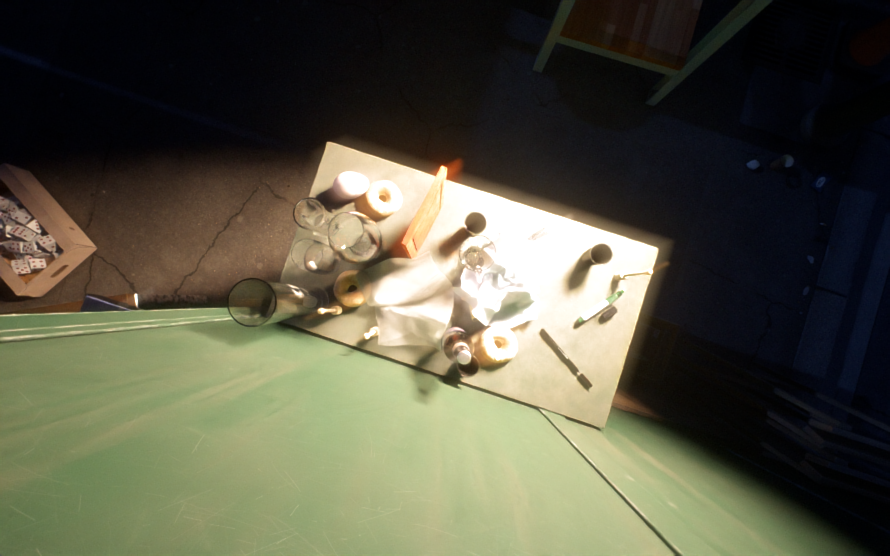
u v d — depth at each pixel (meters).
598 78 1.709
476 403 0.617
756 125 1.701
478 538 0.245
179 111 1.700
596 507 0.357
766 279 1.671
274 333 0.645
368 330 0.729
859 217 1.684
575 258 0.736
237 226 1.678
